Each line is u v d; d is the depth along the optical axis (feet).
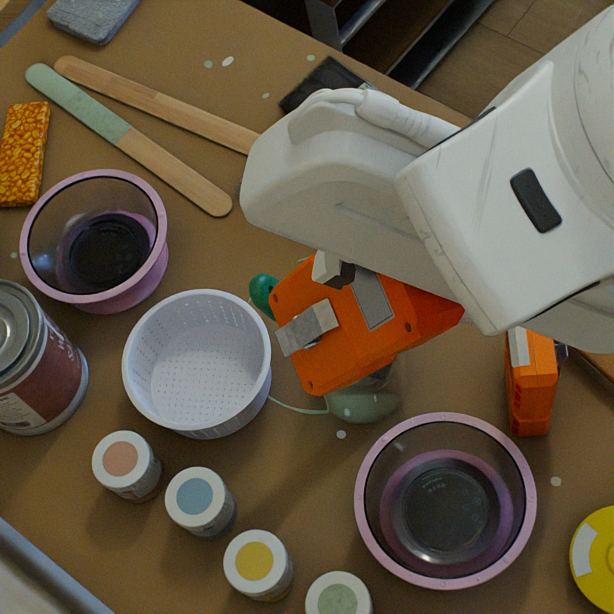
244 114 3.476
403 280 1.520
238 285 3.212
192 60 3.604
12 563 3.037
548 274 1.110
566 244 1.119
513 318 1.100
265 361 2.887
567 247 1.119
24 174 3.453
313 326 1.782
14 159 3.484
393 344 1.638
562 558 2.730
